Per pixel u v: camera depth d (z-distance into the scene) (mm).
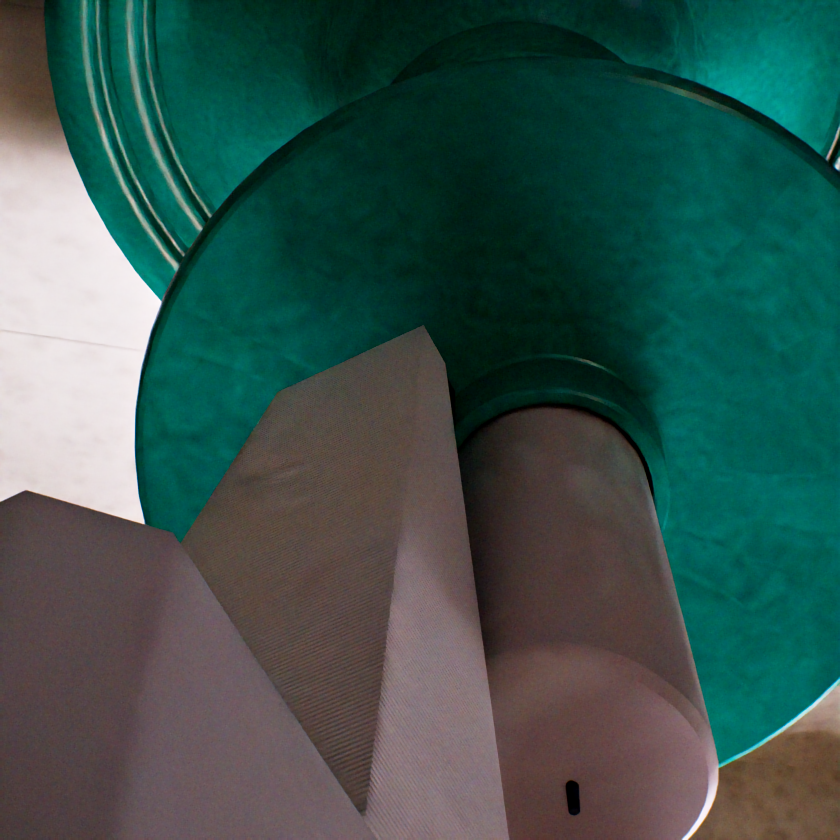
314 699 74
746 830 391
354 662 76
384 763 68
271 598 87
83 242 267
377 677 73
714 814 391
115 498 321
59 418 303
